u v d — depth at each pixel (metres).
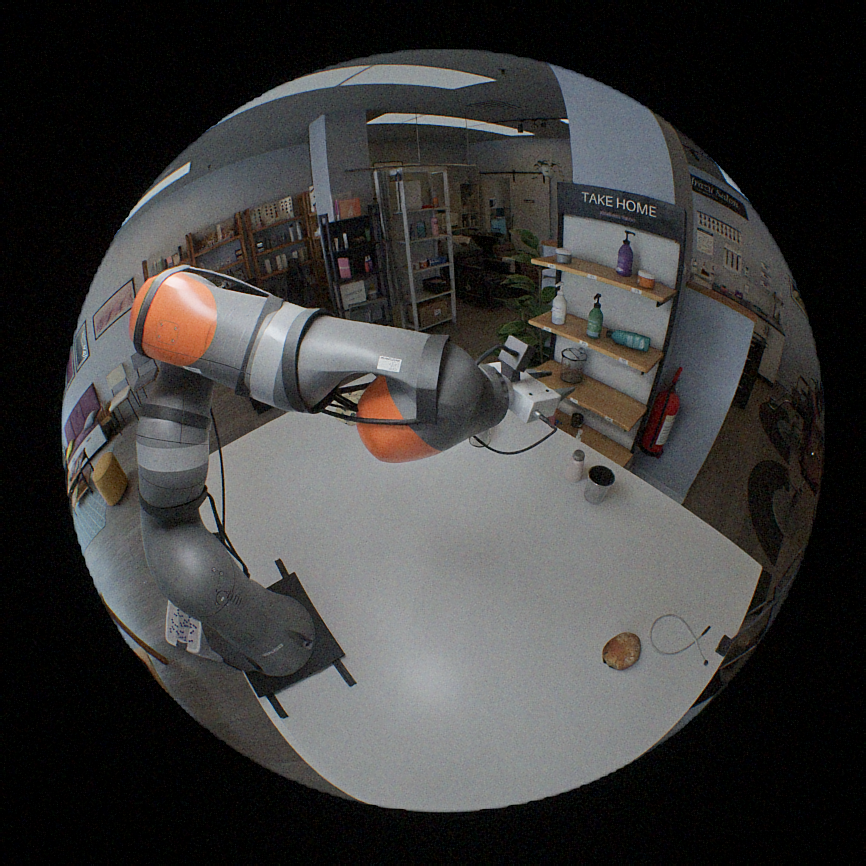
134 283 2.621
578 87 0.662
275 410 3.063
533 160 4.716
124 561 1.602
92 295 1.810
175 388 0.375
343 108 2.045
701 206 2.865
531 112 2.556
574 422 1.748
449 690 0.594
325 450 1.237
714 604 0.617
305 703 0.547
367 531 0.954
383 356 0.355
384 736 0.496
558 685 0.573
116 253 1.926
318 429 1.338
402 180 2.823
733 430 2.397
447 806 0.280
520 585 0.794
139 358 3.149
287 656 0.578
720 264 3.210
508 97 2.021
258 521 0.984
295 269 3.698
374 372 0.355
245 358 0.340
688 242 1.104
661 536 0.840
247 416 3.028
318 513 1.009
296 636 0.628
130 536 1.822
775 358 2.662
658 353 1.210
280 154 3.123
